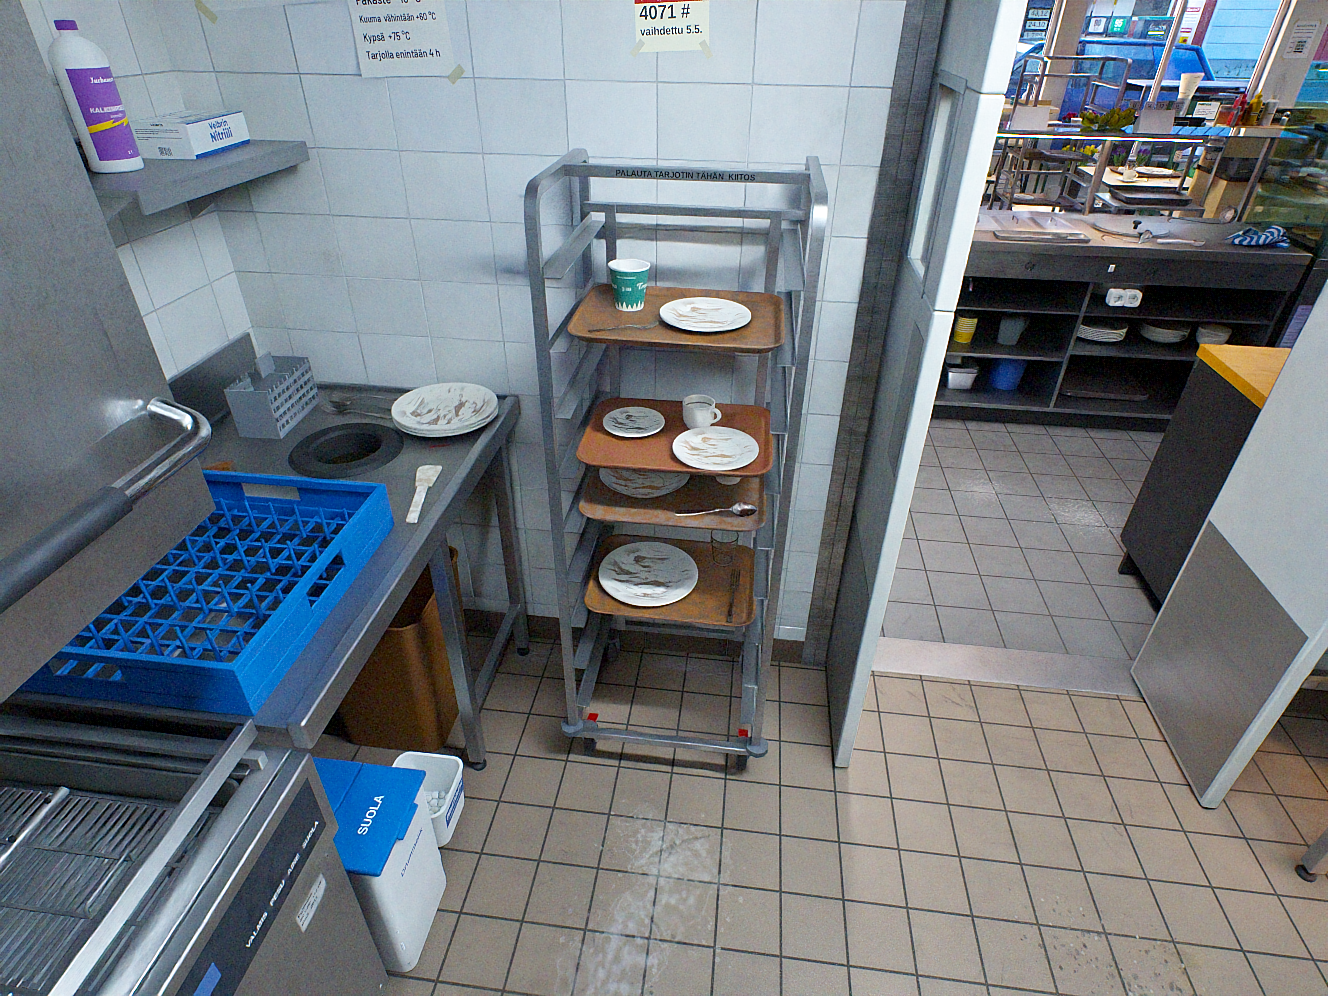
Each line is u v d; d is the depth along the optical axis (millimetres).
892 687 2368
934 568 2871
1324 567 1657
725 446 1693
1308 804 2035
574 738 2192
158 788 1120
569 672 1906
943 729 2233
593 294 1668
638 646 2495
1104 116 3368
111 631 1392
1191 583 2127
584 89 1609
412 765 1984
